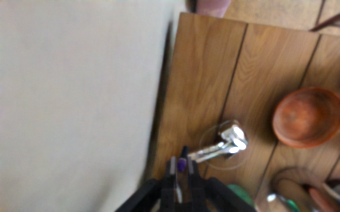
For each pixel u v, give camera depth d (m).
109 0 0.100
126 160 0.204
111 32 0.109
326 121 0.268
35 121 0.067
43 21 0.061
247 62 0.265
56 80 0.073
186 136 0.315
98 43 0.098
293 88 0.266
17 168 0.063
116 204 0.200
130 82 0.162
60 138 0.083
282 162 0.303
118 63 0.128
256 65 0.264
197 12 0.536
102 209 0.159
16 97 0.057
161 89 0.347
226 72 0.274
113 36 0.113
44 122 0.071
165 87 0.397
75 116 0.091
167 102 0.302
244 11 0.902
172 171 0.167
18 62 0.056
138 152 0.259
